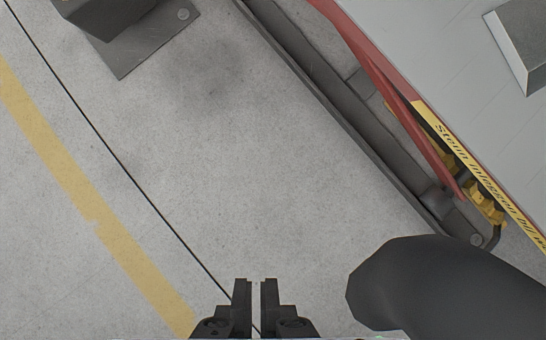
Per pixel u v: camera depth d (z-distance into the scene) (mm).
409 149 1038
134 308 935
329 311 943
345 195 1010
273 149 1033
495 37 439
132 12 942
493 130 420
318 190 1012
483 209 951
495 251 979
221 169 1019
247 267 965
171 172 1015
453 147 451
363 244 982
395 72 448
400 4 450
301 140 1040
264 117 1051
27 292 935
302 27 1107
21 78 1059
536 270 968
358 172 1023
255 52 1089
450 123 421
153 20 1095
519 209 411
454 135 428
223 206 998
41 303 931
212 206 998
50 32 1090
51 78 1062
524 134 419
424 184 1006
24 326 916
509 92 430
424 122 1054
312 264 969
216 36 1097
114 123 1039
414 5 449
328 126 1049
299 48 1082
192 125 1043
